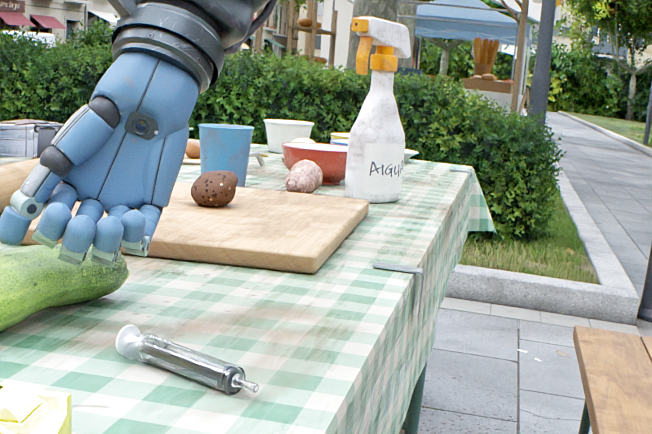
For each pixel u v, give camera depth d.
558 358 3.090
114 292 0.625
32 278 0.518
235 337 0.539
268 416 0.424
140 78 0.486
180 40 0.482
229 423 0.414
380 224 0.964
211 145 1.123
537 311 3.695
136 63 0.486
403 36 1.066
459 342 3.186
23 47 5.029
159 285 0.650
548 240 4.744
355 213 0.919
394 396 0.703
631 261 5.054
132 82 0.486
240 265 0.718
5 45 4.957
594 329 1.696
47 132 1.158
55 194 0.510
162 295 0.623
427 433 2.372
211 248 0.719
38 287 0.524
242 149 1.128
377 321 0.592
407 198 1.187
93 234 0.470
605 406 1.285
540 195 4.373
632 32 49.449
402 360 0.720
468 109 4.244
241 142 1.122
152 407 0.427
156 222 0.519
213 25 0.499
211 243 0.720
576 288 3.634
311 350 0.524
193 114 4.599
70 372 0.467
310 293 0.652
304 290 0.659
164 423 0.410
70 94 4.732
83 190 0.516
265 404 0.439
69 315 0.566
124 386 0.452
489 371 2.899
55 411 0.362
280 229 0.799
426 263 0.847
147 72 0.487
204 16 0.493
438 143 4.358
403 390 0.753
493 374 2.872
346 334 0.559
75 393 0.439
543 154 4.231
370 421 0.576
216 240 0.733
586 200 7.821
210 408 0.430
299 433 0.407
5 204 0.875
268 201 0.957
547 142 4.277
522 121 4.231
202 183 0.882
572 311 3.669
